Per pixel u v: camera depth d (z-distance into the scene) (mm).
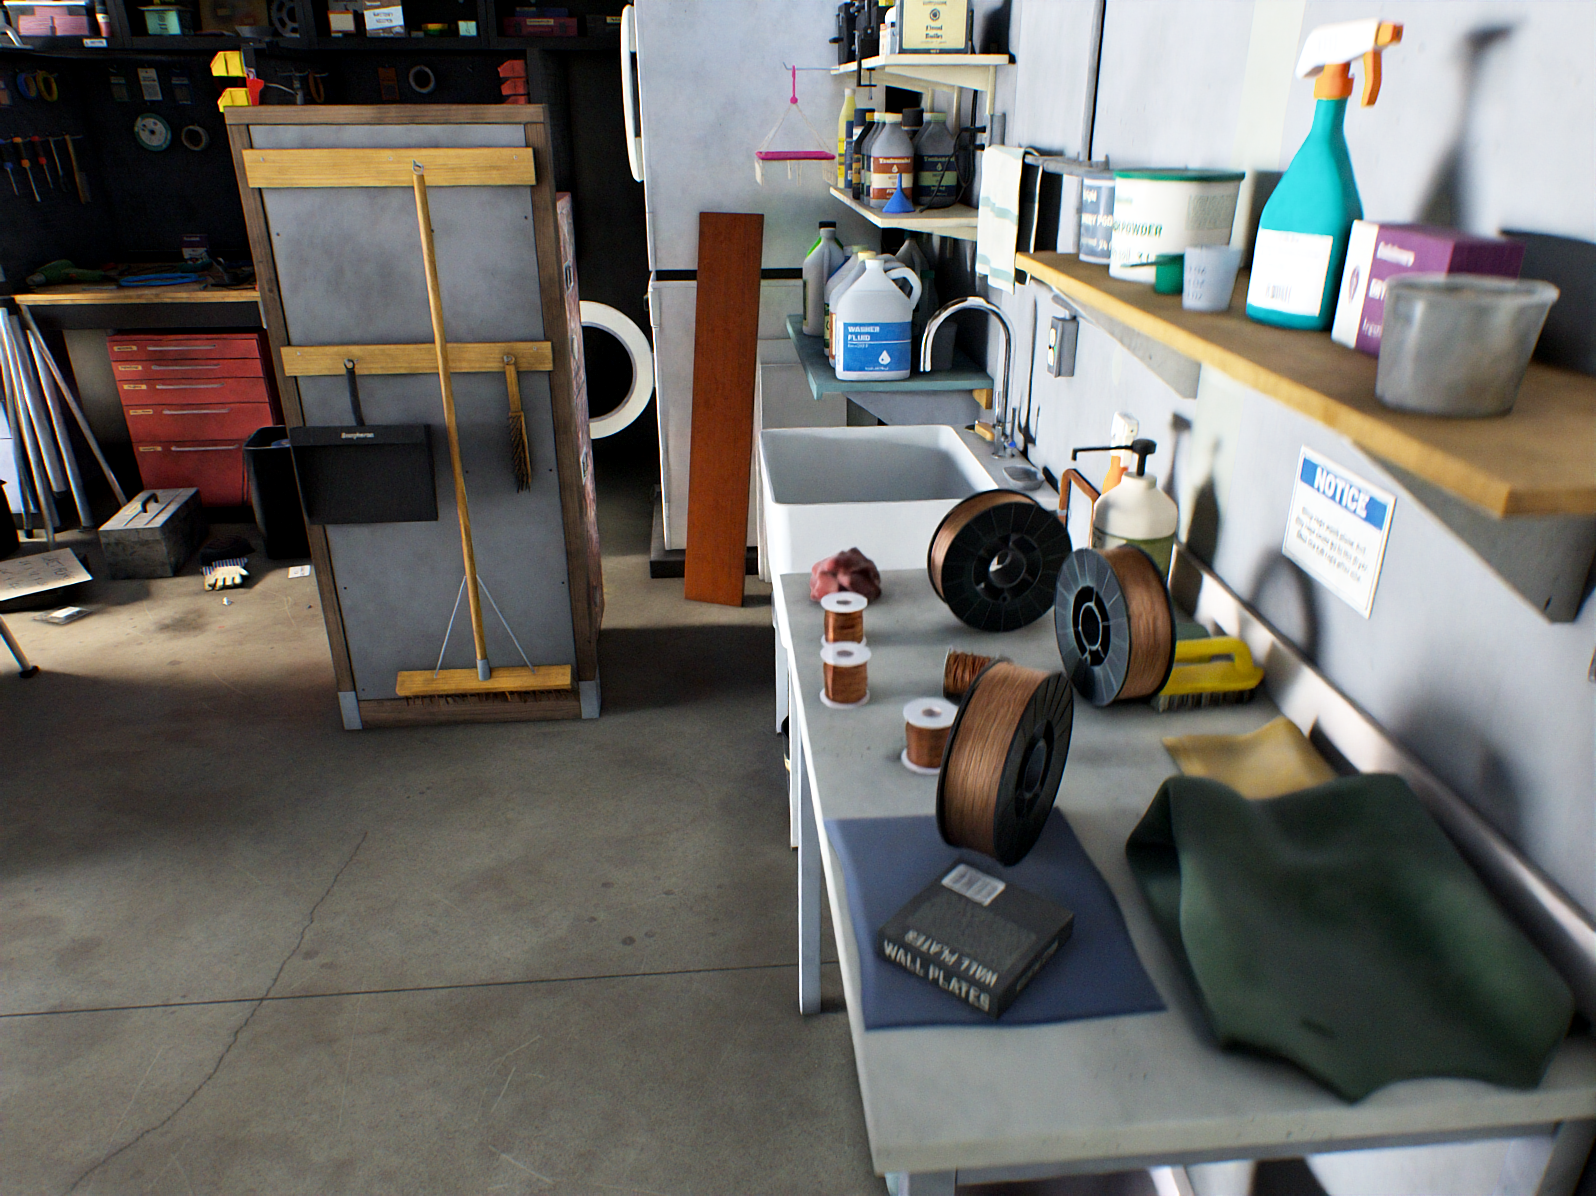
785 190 3639
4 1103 1957
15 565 4026
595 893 2470
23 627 3732
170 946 2319
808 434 2777
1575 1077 879
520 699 3065
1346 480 1266
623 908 2424
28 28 4391
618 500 4901
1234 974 919
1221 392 1569
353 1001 2176
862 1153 1859
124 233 4963
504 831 2681
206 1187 1804
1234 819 1070
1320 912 1019
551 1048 2067
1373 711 1235
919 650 1565
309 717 3181
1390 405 821
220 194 4933
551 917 2398
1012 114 2558
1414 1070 879
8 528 4318
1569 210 929
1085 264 1528
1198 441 1650
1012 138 2566
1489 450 715
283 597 3952
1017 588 1620
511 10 4736
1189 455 1684
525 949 2308
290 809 2767
